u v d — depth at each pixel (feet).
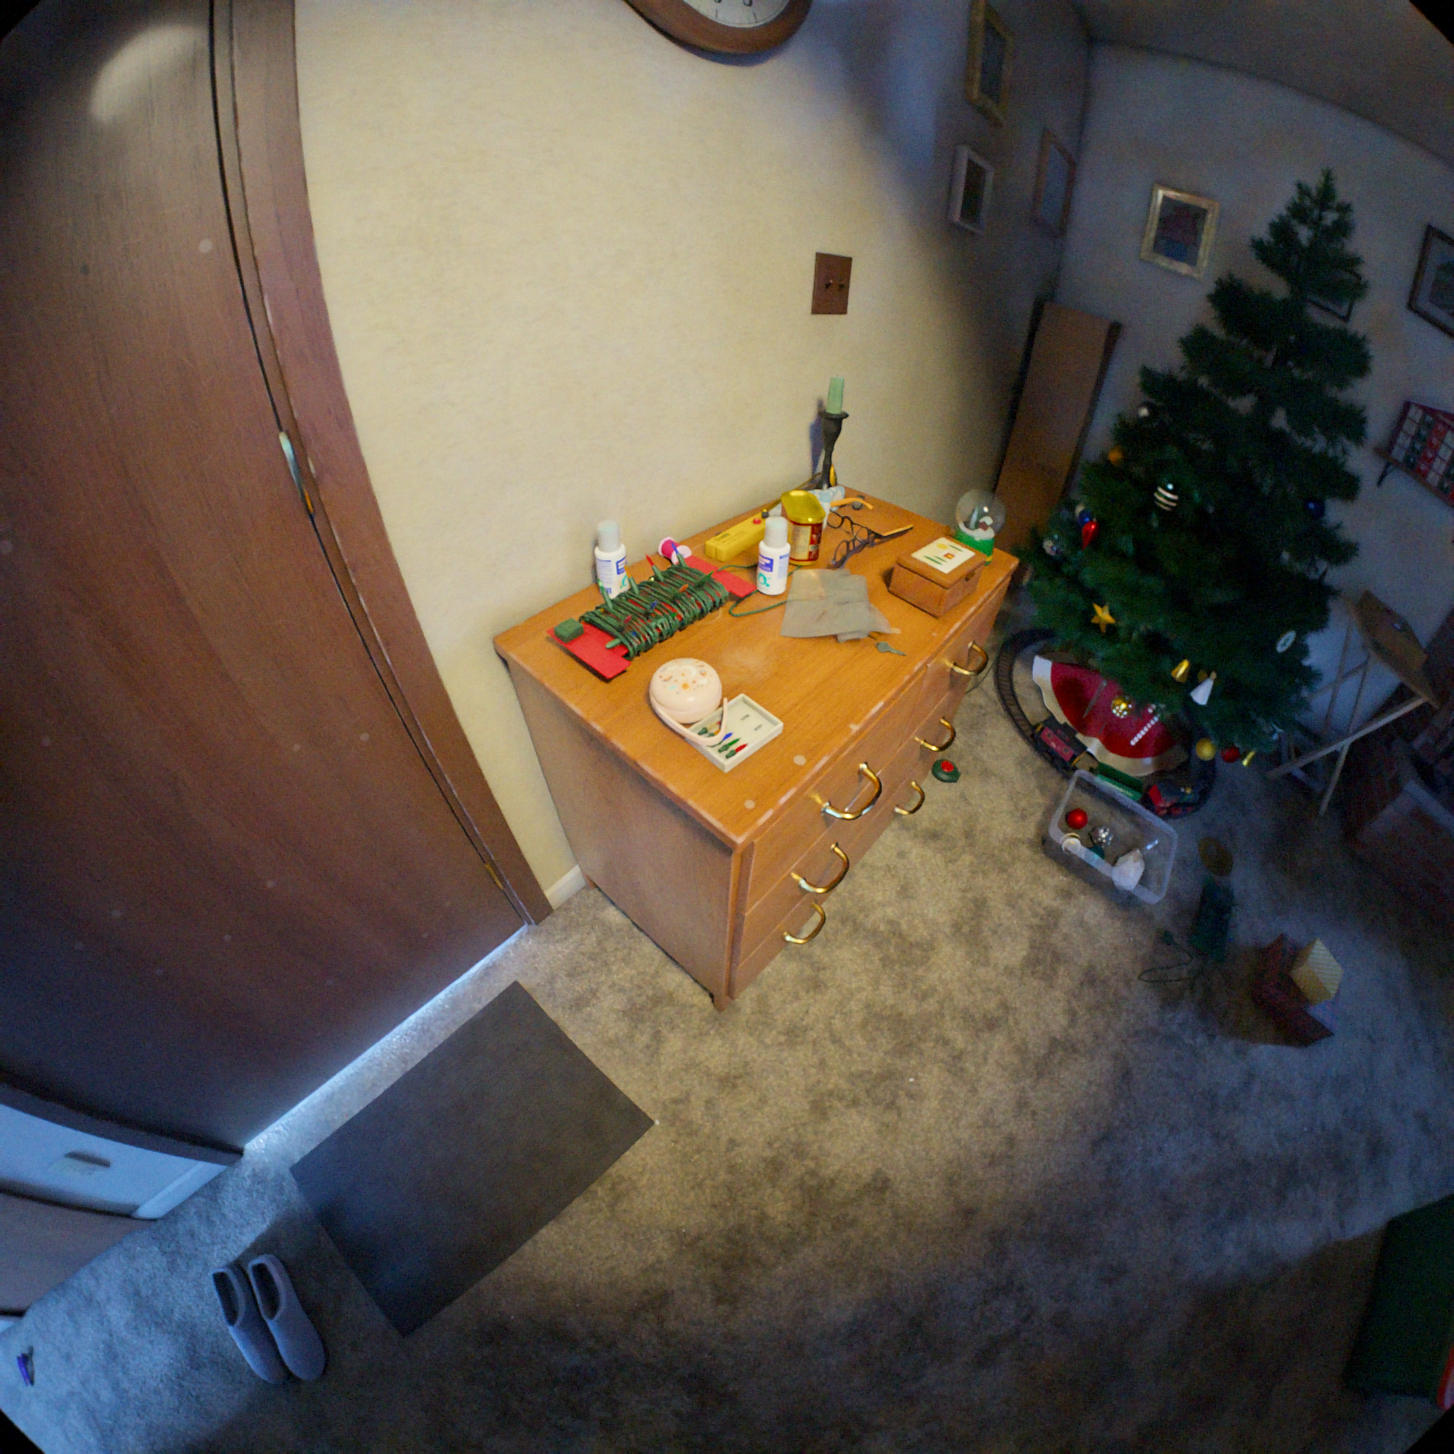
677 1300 2.079
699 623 2.368
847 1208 2.480
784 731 1.942
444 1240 2.166
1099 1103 2.765
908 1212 2.432
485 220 1.259
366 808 2.193
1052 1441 1.118
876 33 1.479
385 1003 2.878
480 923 3.284
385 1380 1.398
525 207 1.316
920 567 2.370
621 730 1.926
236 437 1.107
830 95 1.674
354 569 1.626
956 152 2.493
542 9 0.778
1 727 0.764
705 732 1.893
